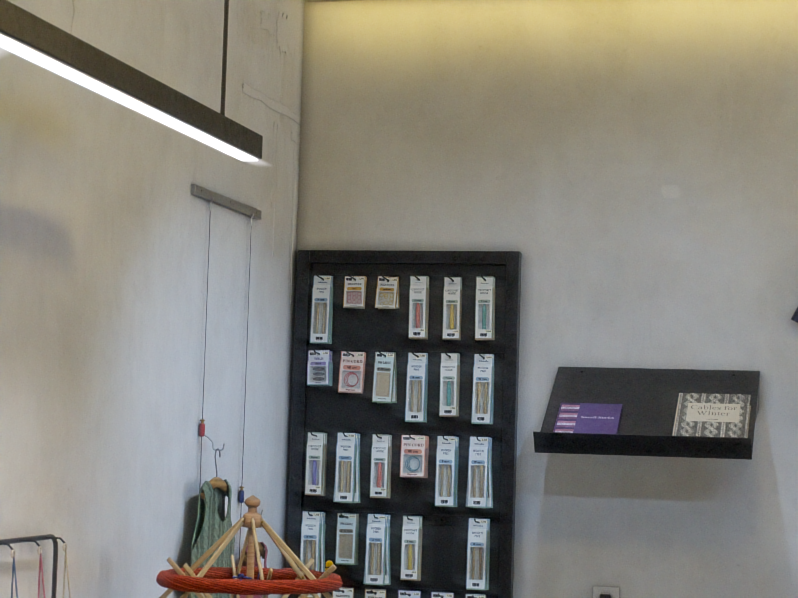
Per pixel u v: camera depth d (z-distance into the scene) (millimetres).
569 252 6000
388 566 5979
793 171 5852
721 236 5889
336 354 6122
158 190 4973
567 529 5931
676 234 5923
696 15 5963
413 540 5952
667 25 5982
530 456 5978
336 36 6244
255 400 5811
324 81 6241
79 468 4482
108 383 4652
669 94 5963
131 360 4799
